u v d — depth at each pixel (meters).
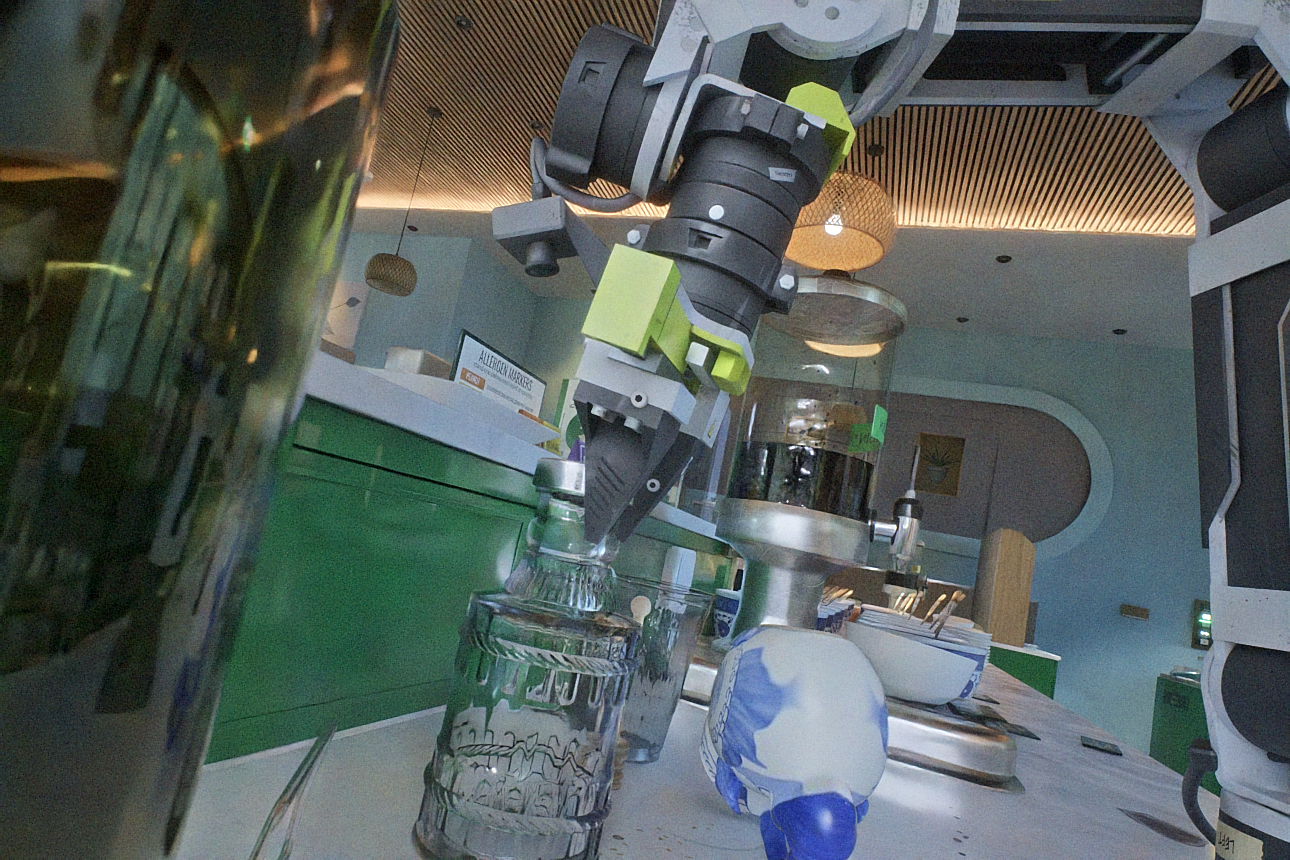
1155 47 0.338
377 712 0.435
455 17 3.832
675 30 0.294
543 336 7.857
